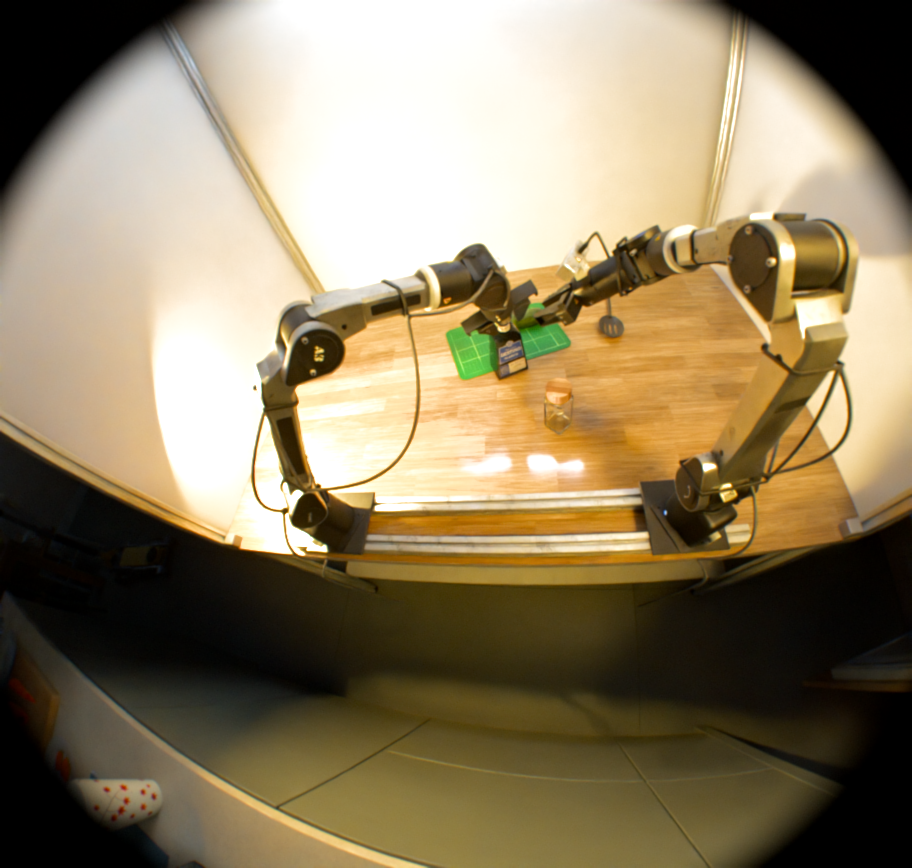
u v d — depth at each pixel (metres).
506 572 1.055
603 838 0.311
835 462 0.460
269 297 0.889
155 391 0.561
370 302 0.353
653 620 1.037
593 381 0.702
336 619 1.318
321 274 1.067
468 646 1.150
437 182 0.797
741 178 0.580
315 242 0.962
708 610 0.996
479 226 0.902
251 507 0.747
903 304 0.273
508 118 0.642
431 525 0.613
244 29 0.431
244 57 0.489
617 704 0.923
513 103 0.610
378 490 0.684
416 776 0.516
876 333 0.336
